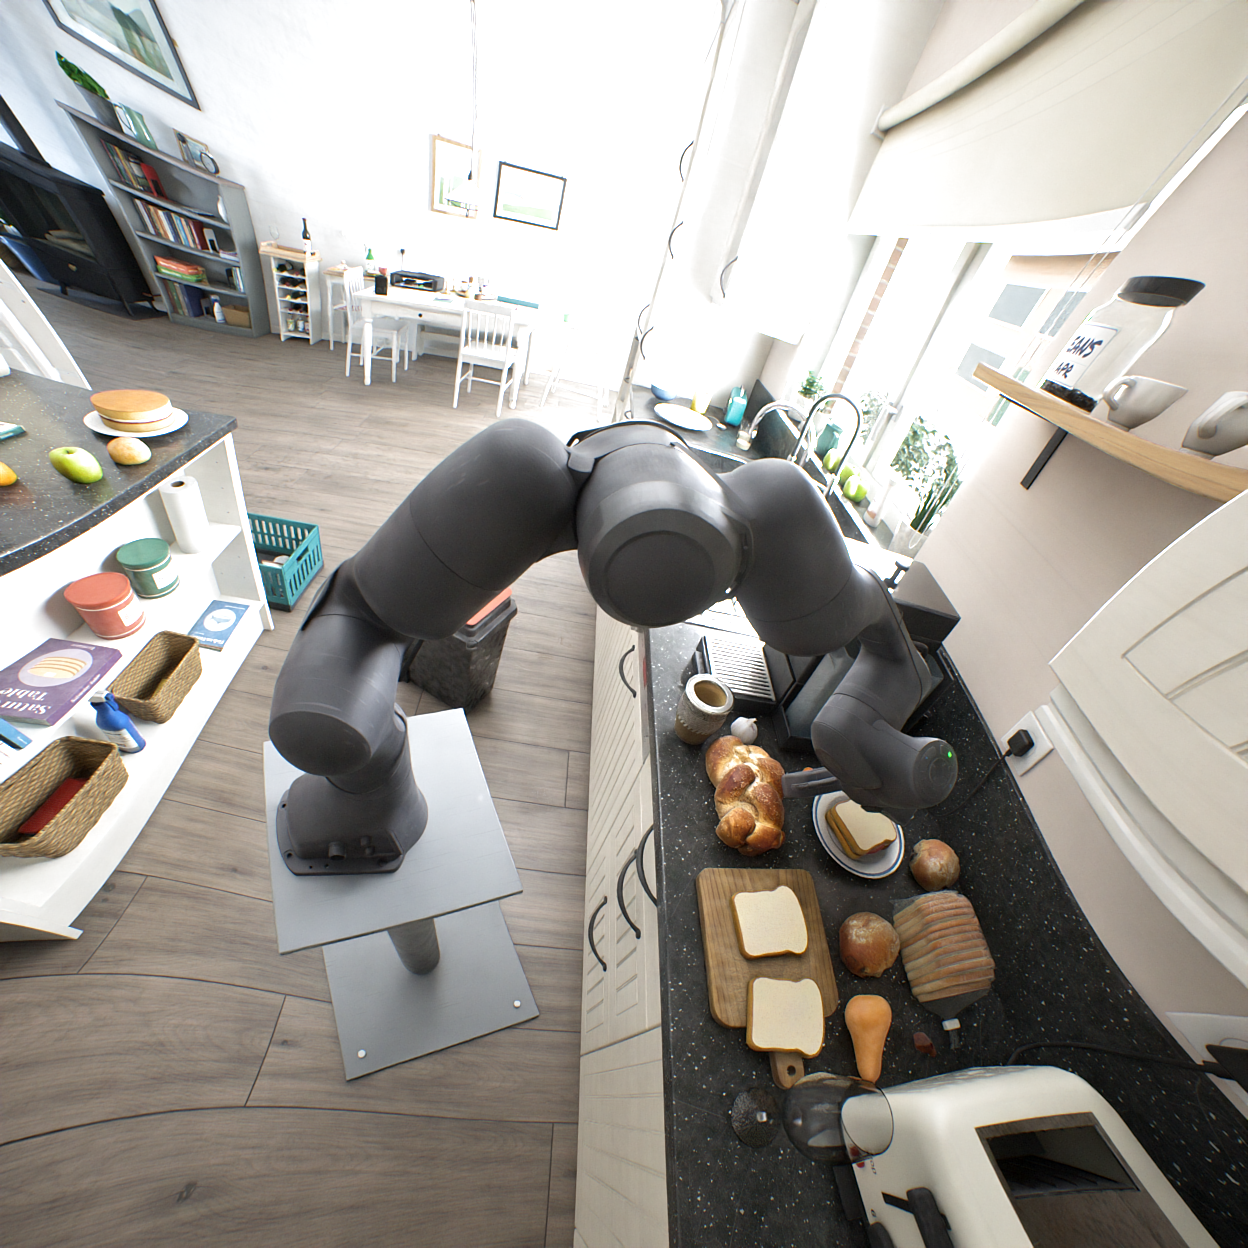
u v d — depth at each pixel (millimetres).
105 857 1174
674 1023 596
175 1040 1013
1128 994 546
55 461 953
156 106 3505
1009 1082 455
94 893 1155
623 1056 802
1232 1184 485
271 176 3702
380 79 3351
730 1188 470
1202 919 301
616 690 1503
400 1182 950
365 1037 1123
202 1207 880
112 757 1143
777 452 2056
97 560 1173
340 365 4192
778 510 368
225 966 1139
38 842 991
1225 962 292
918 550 1243
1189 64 701
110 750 1170
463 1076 1132
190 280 3981
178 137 3444
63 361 2273
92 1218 863
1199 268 625
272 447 2953
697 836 806
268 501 2555
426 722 853
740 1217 455
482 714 1977
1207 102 667
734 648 1079
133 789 1221
